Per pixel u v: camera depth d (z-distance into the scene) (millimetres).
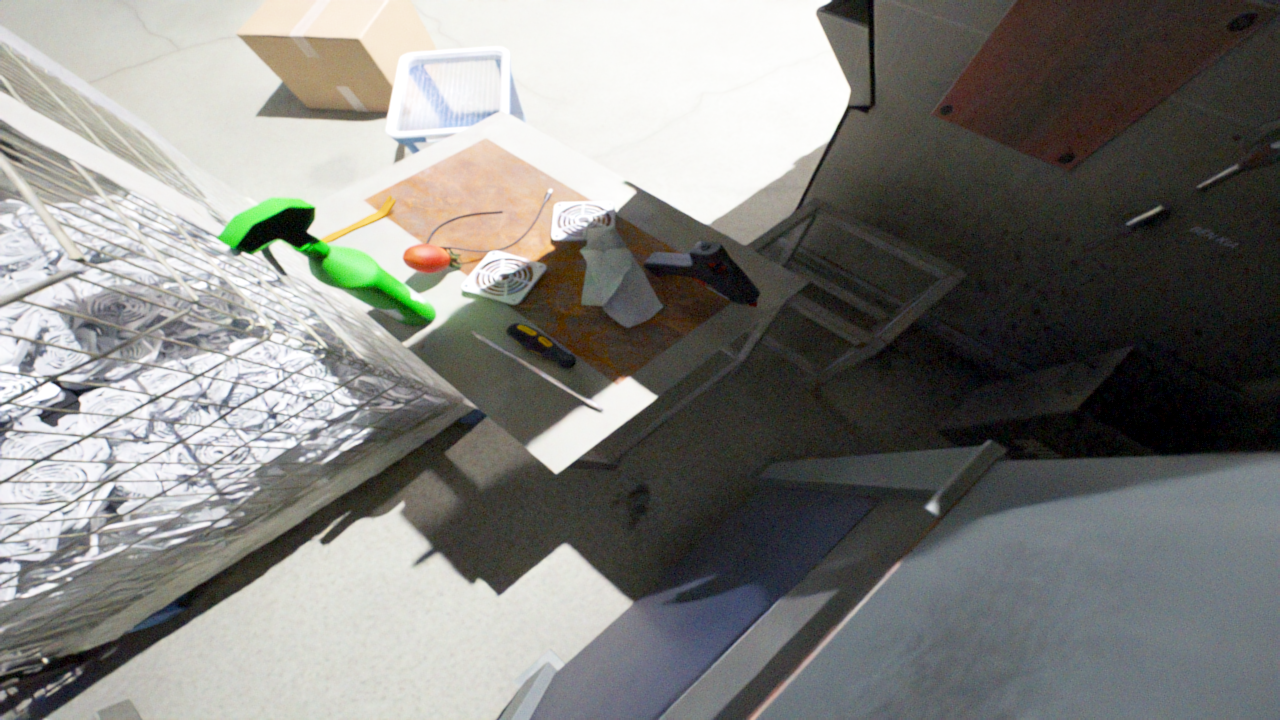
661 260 614
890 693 232
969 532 305
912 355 1244
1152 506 218
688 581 797
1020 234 809
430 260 622
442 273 678
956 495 352
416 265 618
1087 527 235
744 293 589
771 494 938
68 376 783
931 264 887
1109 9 510
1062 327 919
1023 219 783
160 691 948
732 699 353
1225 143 544
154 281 904
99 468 744
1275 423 798
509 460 1143
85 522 707
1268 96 492
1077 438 811
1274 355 706
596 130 1670
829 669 284
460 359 614
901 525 405
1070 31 546
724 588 621
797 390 1207
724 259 537
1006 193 764
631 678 572
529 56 1876
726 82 1773
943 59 659
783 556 566
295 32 1444
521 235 705
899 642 260
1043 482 295
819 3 1995
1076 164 658
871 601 316
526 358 613
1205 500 201
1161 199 632
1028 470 319
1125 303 791
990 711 186
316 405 880
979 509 320
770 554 608
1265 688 133
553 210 726
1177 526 199
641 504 1089
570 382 596
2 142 543
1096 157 639
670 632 622
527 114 1718
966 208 835
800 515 666
